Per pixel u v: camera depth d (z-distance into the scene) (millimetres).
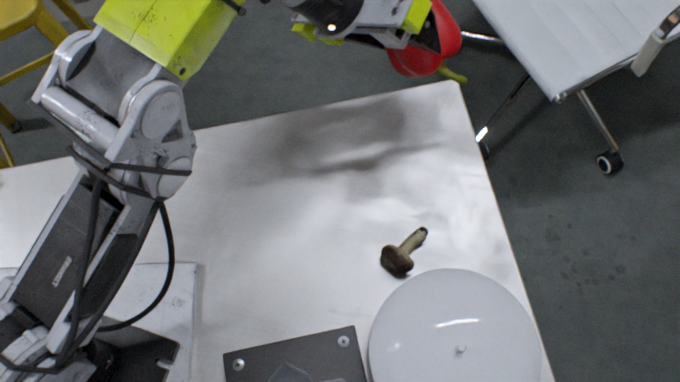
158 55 384
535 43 1168
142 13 390
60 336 457
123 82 388
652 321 1451
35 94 396
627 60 1157
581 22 1184
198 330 622
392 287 633
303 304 629
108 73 391
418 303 577
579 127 1645
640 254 1512
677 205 1556
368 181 678
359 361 595
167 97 390
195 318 627
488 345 554
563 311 1465
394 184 676
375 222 660
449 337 556
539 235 1536
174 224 665
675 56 1719
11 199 682
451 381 543
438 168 682
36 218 672
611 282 1488
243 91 1714
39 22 1064
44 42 1794
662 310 1460
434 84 722
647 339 1436
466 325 560
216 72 1740
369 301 629
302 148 695
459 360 548
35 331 461
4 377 438
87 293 462
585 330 1447
